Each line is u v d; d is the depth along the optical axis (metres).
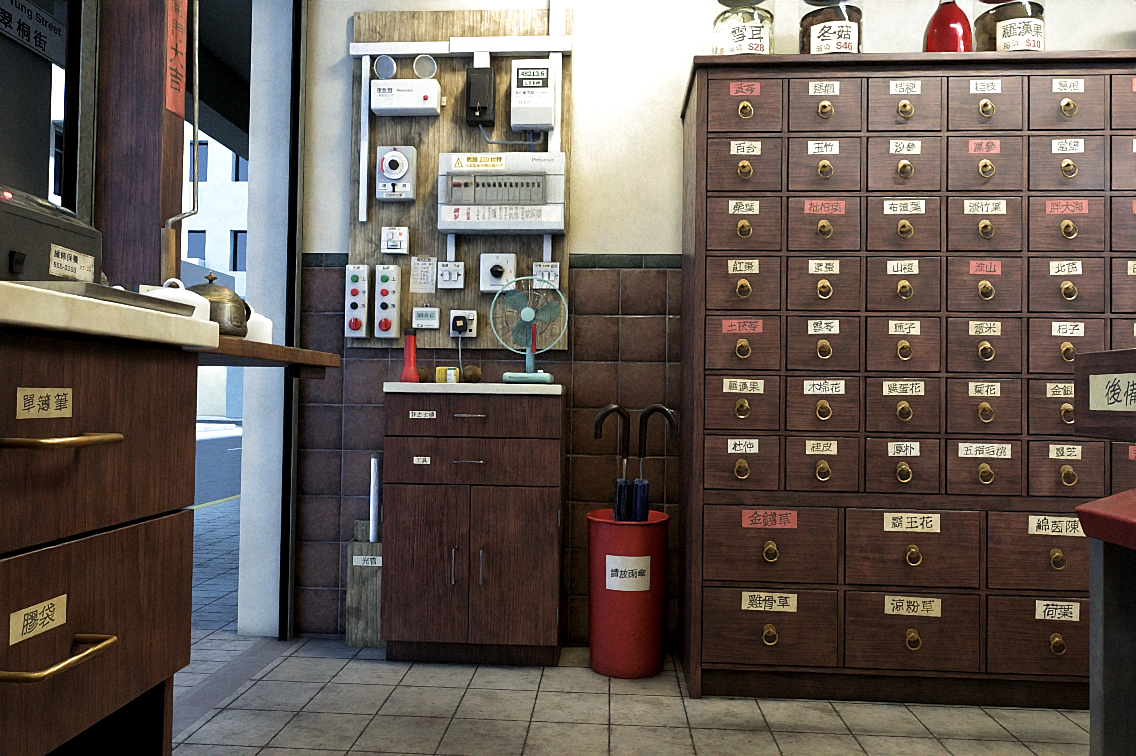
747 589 2.087
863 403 2.083
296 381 2.565
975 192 2.076
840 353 2.086
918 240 2.079
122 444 0.714
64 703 0.642
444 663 2.342
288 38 2.619
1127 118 2.052
